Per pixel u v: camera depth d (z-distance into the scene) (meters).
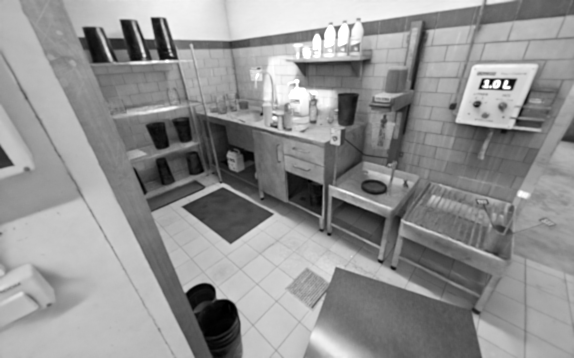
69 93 0.335
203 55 2.729
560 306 1.404
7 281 0.324
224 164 3.114
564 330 1.285
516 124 1.396
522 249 1.814
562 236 1.920
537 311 1.383
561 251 1.780
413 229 1.445
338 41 1.858
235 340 1.075
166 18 2.139
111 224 0.428
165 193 2.816
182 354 0.662
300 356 1.224
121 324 0.499
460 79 1.481
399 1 1.601
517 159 1.491
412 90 1.653
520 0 1.238
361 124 2.038
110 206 0.418
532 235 1.944
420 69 1.663
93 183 0.389
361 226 2.134
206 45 2.721
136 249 0.476
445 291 1.523
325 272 1.695
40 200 0.347
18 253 0.346
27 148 0.307
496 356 1.189
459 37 1.458
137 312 0.519
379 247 1.703
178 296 0.587
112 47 2.109
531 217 2.151
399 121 1.823
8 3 0.276
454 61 1.521
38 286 0.344
